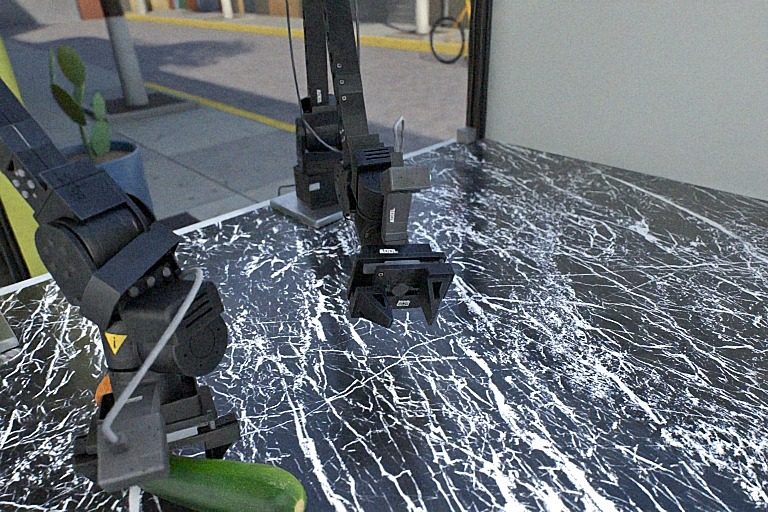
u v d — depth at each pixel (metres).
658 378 0.631
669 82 1.125
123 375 0.464
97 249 0.423
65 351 0.711
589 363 0.658
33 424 0.597
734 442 0.545
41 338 0.739
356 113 0.716
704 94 1.086
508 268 0.867
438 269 0.600
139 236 0.453
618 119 1.227
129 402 0.429
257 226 1.039
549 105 1.338
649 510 0.481
